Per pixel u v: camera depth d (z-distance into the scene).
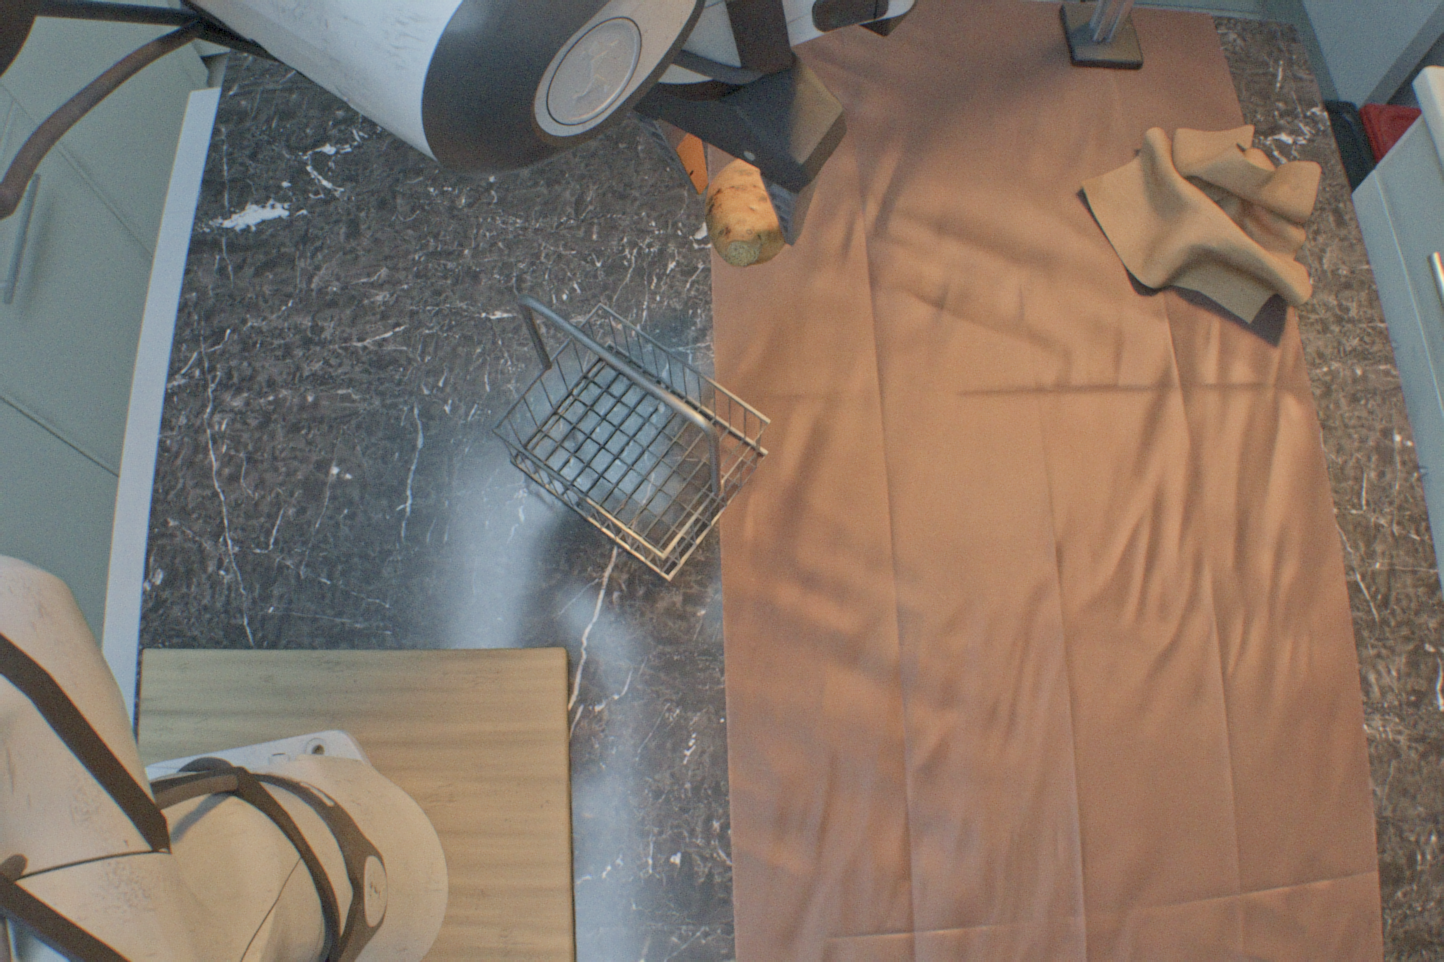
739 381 0.756
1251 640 0.707
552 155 0.332
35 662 0.317
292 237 0.789
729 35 0.396
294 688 0.677
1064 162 0.815
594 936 0.648
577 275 0.780
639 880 0.659
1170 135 0.826
